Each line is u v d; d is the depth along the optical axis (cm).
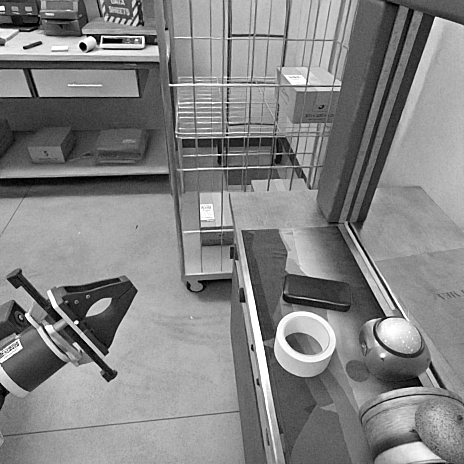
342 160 81.8
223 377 142.1
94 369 142.7
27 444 121.0
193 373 143.0
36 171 222.8
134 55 178.7
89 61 181.1
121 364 144.8
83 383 138.1
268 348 63.9
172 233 210.0
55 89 187.3
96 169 227.5
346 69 77.3
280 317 69.3
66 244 199.1
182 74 258.9
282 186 194.3
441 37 108.3
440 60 109.2
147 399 134.3
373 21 65.1
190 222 192.3
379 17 63.3
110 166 231.0
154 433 125.2
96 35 188.7
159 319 162.5
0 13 204.7
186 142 292.9
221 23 240.9
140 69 195.3
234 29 244.1
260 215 94.9
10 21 226.3
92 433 124.4
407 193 106.1
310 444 51.9
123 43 184.3
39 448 120.2
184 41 245.2
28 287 35.0
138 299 171.0
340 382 59.3
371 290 75.5
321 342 64.1
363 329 60.1
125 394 135.4
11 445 120.6
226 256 172.7
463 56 99.9
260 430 74.5
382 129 77.0
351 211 91.6
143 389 137.2
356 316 70.1
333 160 86.9
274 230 90.1
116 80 188.0
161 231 211.0
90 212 222.7
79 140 258.2
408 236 90.3
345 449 51.5
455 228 93.7
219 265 167.8
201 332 158.0
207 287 178.5
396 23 63.6
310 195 103.3
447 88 106.7
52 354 35.5
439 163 111.7
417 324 69.3
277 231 89.8
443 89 108.5
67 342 36.7
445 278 79.0
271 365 61.3
